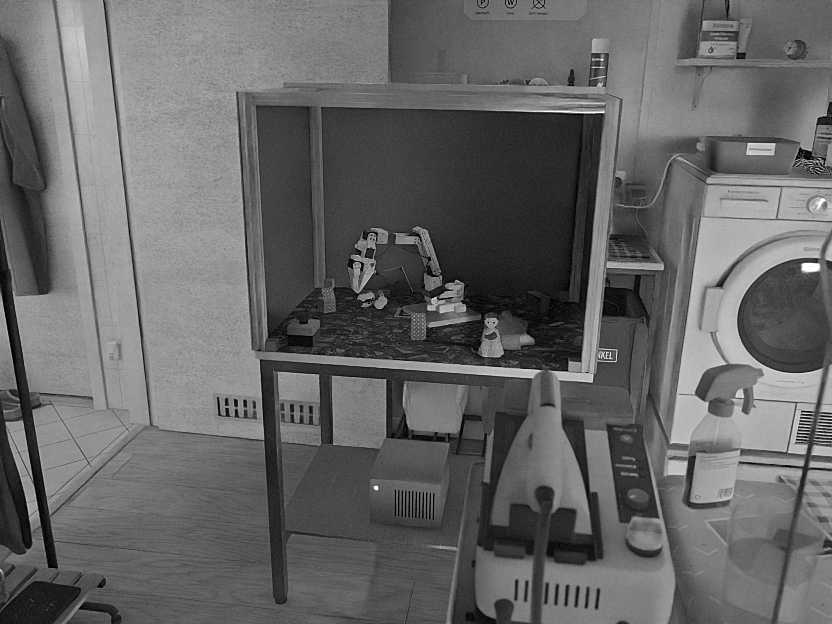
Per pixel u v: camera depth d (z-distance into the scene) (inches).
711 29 93.28
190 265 112.95
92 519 99.50
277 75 101.62
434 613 83.31
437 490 81.81
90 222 120.36
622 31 100.16
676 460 90.51
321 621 81.87
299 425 118.12
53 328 131.70
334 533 82.23
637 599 31.48
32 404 130.31
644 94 101.72
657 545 32.15
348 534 82.09
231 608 83.62
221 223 109.89
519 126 86.61
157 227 111.97
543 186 88.35
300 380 115.70
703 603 34.91
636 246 100.87
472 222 90.94
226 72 102.76
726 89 100.53
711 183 80.48
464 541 40.38
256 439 121.29
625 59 101.19
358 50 98.65
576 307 89.08
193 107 105.16
